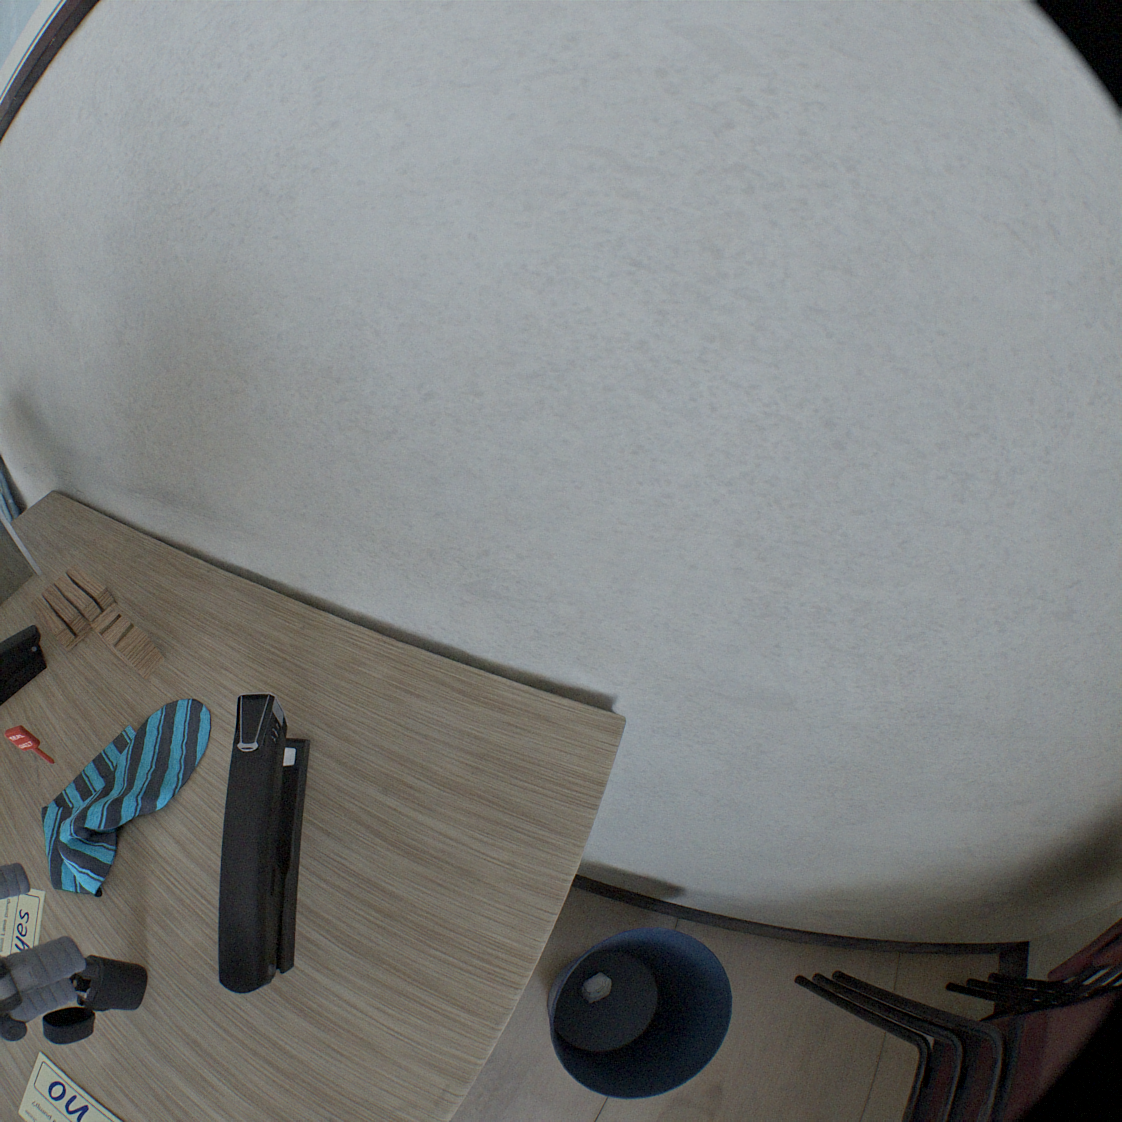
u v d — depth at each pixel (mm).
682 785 370
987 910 249
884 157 75
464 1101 452
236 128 173
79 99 178
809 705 242
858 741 236
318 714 341
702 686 281
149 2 115
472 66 121
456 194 165
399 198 176
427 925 218
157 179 213
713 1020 376
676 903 634
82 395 454
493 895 230
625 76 104
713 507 204
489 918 219
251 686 365
